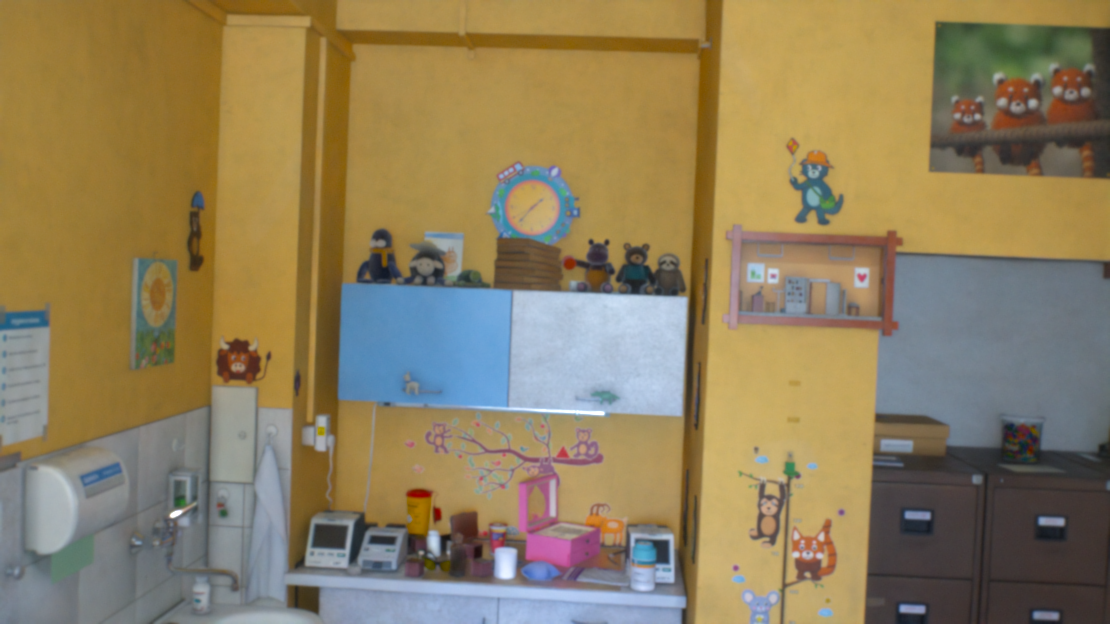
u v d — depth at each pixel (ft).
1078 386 13.214
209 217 11.625
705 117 11.965
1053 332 13.217
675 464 13.532
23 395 8.090
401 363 12.395
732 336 10.297
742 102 10.238
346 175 13.683
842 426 10.256
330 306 13.197
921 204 10.162
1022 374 13.252
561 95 13.505
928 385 13.323
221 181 11.800
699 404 11.079
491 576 11.961
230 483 11.849
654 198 13.467
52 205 8.401
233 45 11.756
